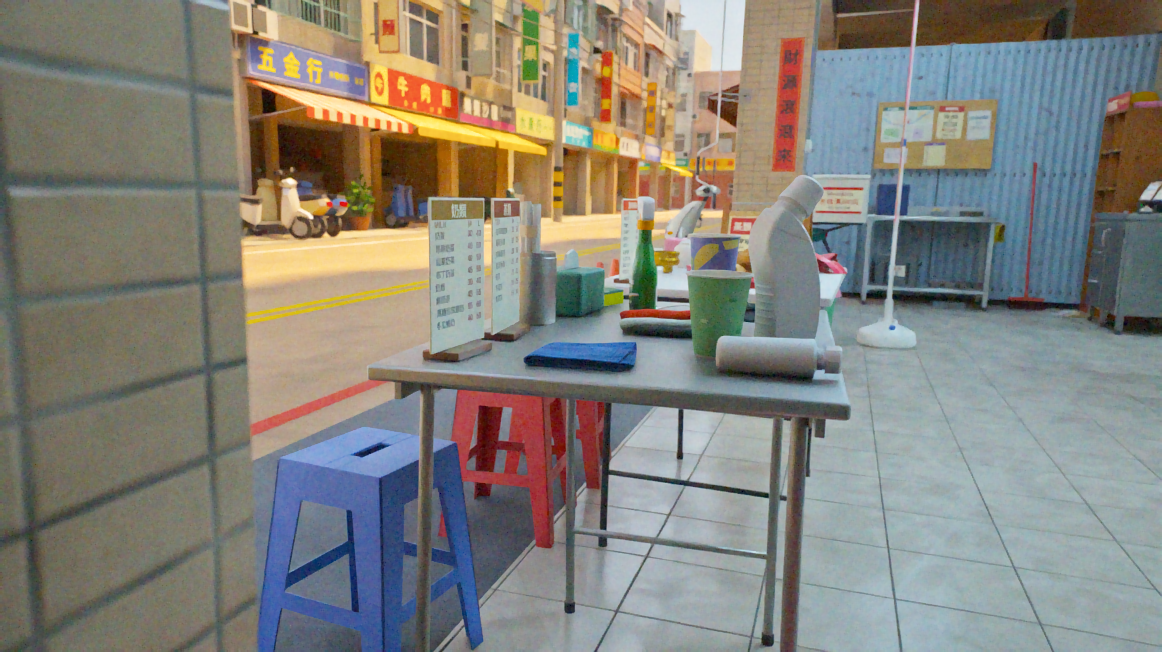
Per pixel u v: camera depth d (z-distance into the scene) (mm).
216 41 402
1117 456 3156
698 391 961
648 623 1839
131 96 357
